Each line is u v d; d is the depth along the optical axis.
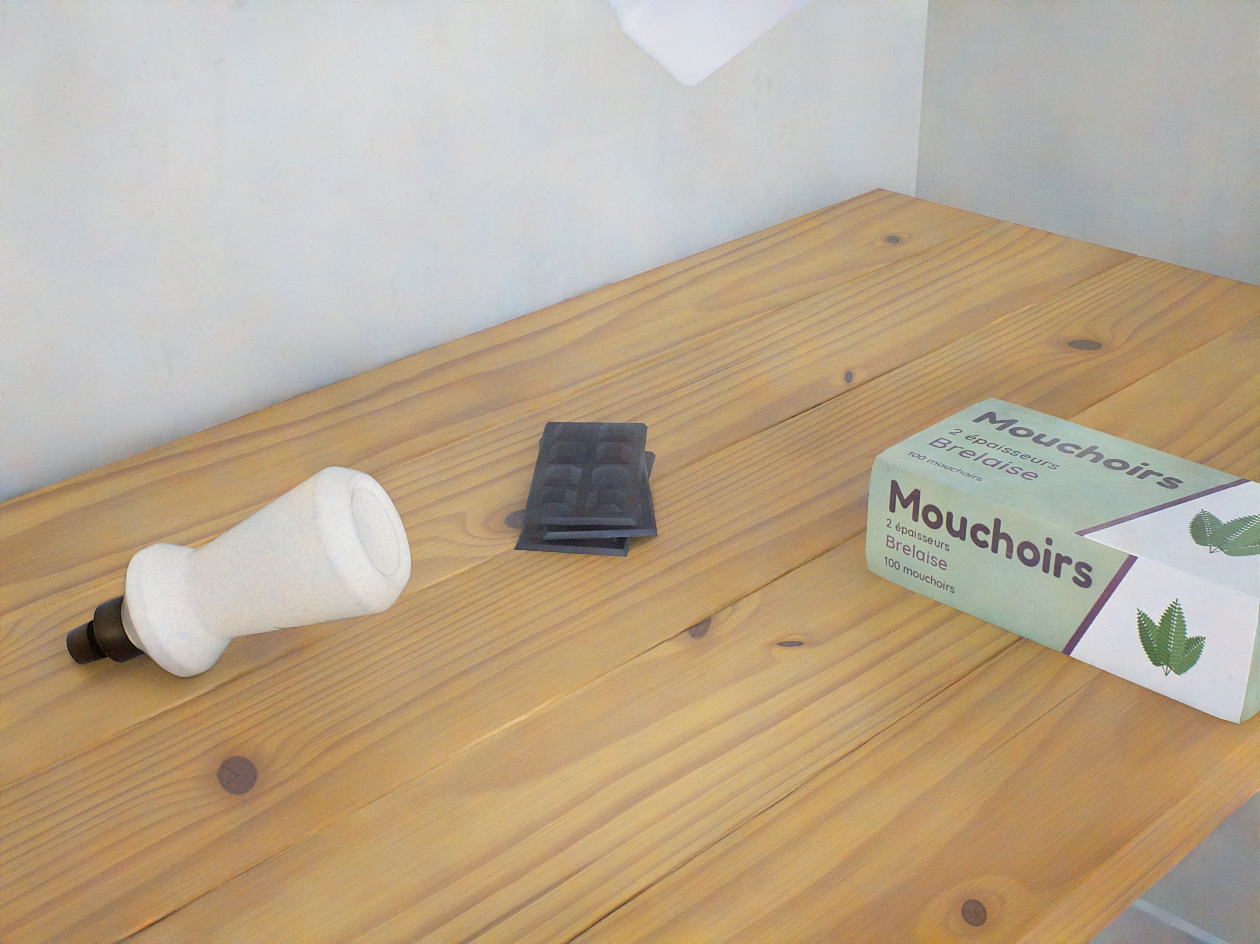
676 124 1.469
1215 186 1.525
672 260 1.517
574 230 1.422
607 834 0.805
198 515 1.077
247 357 1.232
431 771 0.847
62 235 1.104
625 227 1.463
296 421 1.195
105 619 0.909
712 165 1.517
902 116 1.689
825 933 0.746
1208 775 0.844
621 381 1.252
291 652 0.941
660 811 0.819
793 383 1.248
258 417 1.201
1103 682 0.913
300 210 1.226
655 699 0.900
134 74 1.106
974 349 1.301
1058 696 0.902
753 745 0.865
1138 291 1.404
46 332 1.116
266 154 1.193
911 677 0.918
